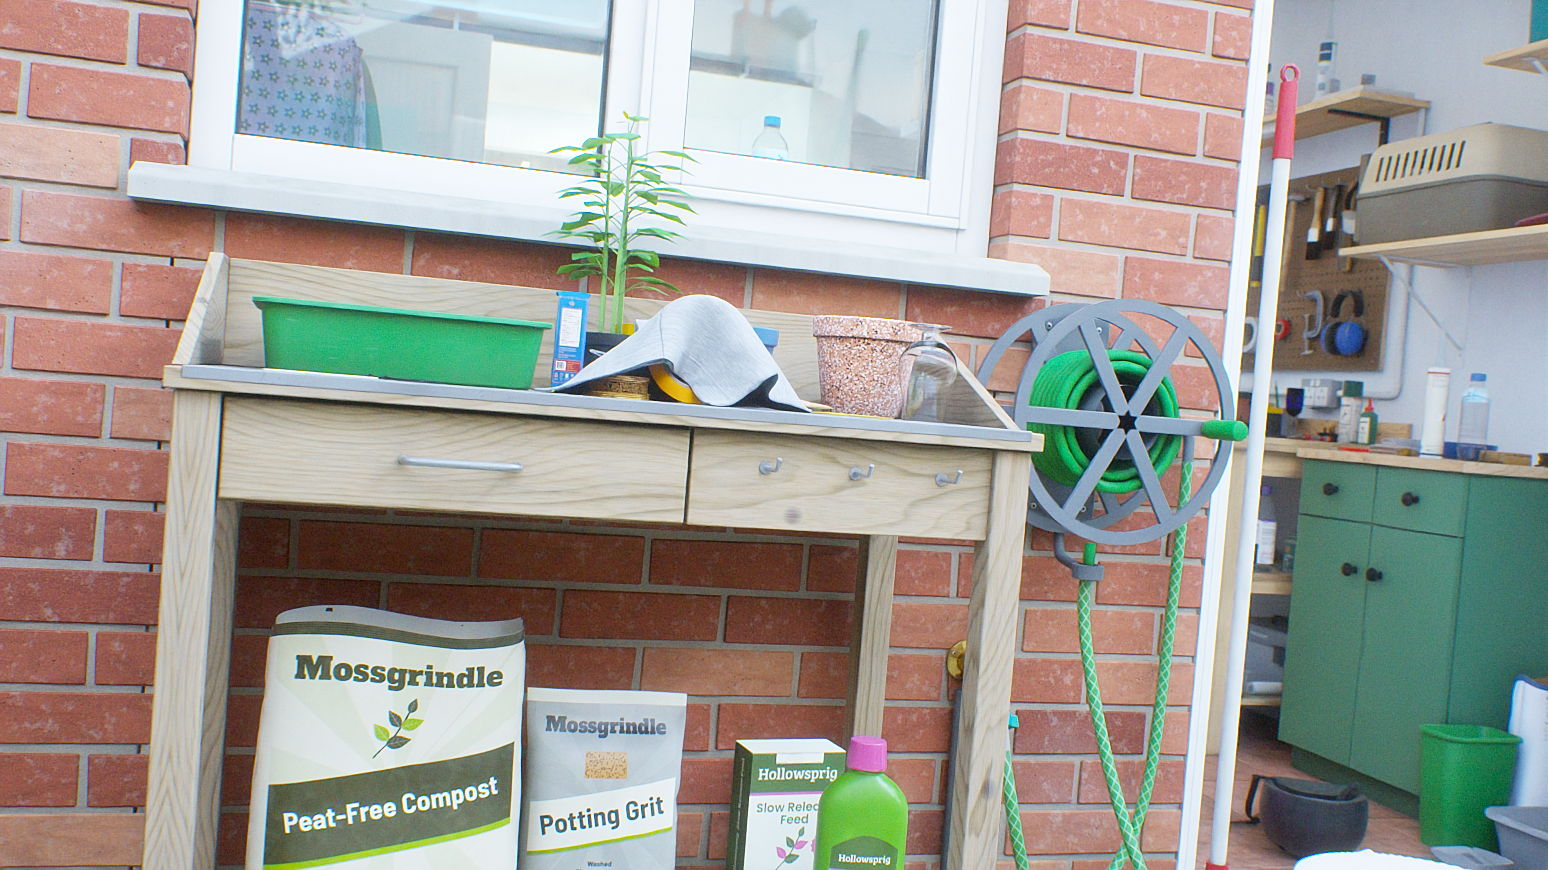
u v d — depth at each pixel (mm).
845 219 2066
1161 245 2146
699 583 1971
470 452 1437
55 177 1721
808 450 1539
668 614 1962
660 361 1513
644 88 1962
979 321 2068
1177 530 2147
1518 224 3377
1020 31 2089
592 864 1770
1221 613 3949
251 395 1733
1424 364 4037
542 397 1436
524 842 1765
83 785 1769
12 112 1706
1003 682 1606
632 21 1965
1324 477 3789
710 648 1985
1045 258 2093
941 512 1586
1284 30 4765
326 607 1687
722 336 1544
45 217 1721
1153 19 2123
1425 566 3415
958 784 1627
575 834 1764
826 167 2043
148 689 1785
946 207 2096
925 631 2070
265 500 1386
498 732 1648
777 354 1952
